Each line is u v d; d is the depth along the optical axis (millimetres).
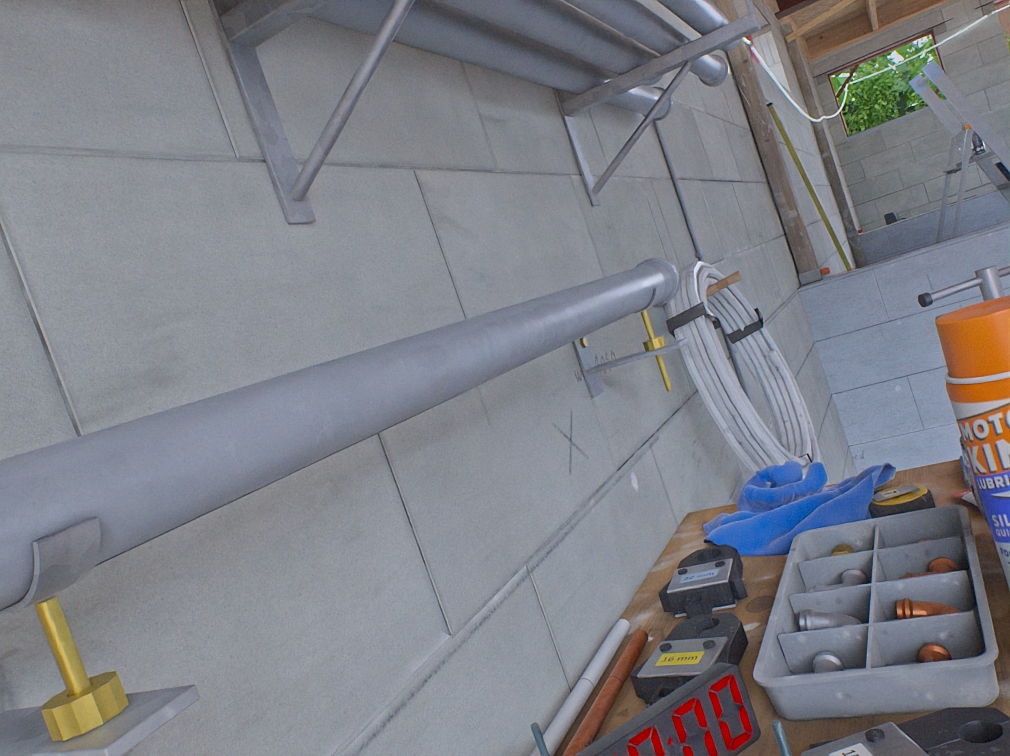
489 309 871
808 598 740
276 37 676
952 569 732
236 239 573
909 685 572
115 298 475
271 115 634
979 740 483
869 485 921
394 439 667
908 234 5770
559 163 1175
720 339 1726
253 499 523
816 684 599
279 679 502
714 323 1329
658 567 1044
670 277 1056
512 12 808
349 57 765
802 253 3017
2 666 371
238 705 472
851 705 594
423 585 648
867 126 17533
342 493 596
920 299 934
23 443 407
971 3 7193
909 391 2861
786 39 5752
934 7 7318
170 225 525
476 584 712
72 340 445
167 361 495
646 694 711
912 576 732
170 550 462
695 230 1801
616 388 1127
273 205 617
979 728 482
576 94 1219
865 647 652
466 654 672
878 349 2875
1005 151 4654
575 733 685
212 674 463
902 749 472
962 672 555
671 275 1063
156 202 521
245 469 371
